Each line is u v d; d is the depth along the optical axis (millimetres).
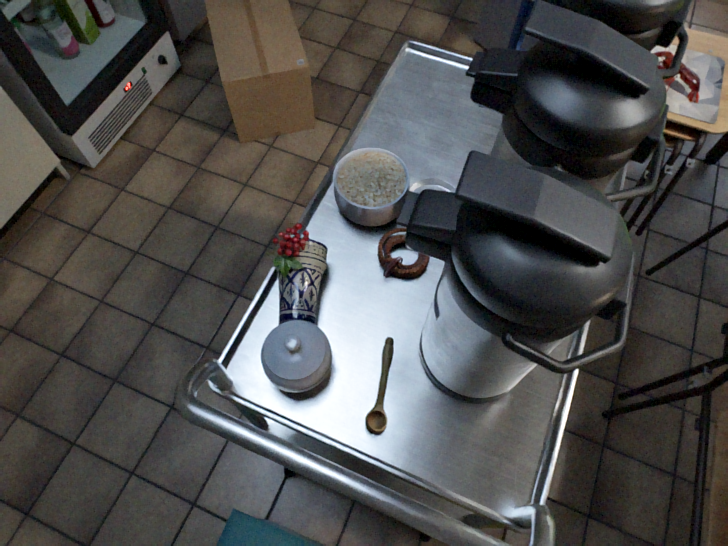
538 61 540
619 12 601
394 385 718
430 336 644
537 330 452
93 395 1546
